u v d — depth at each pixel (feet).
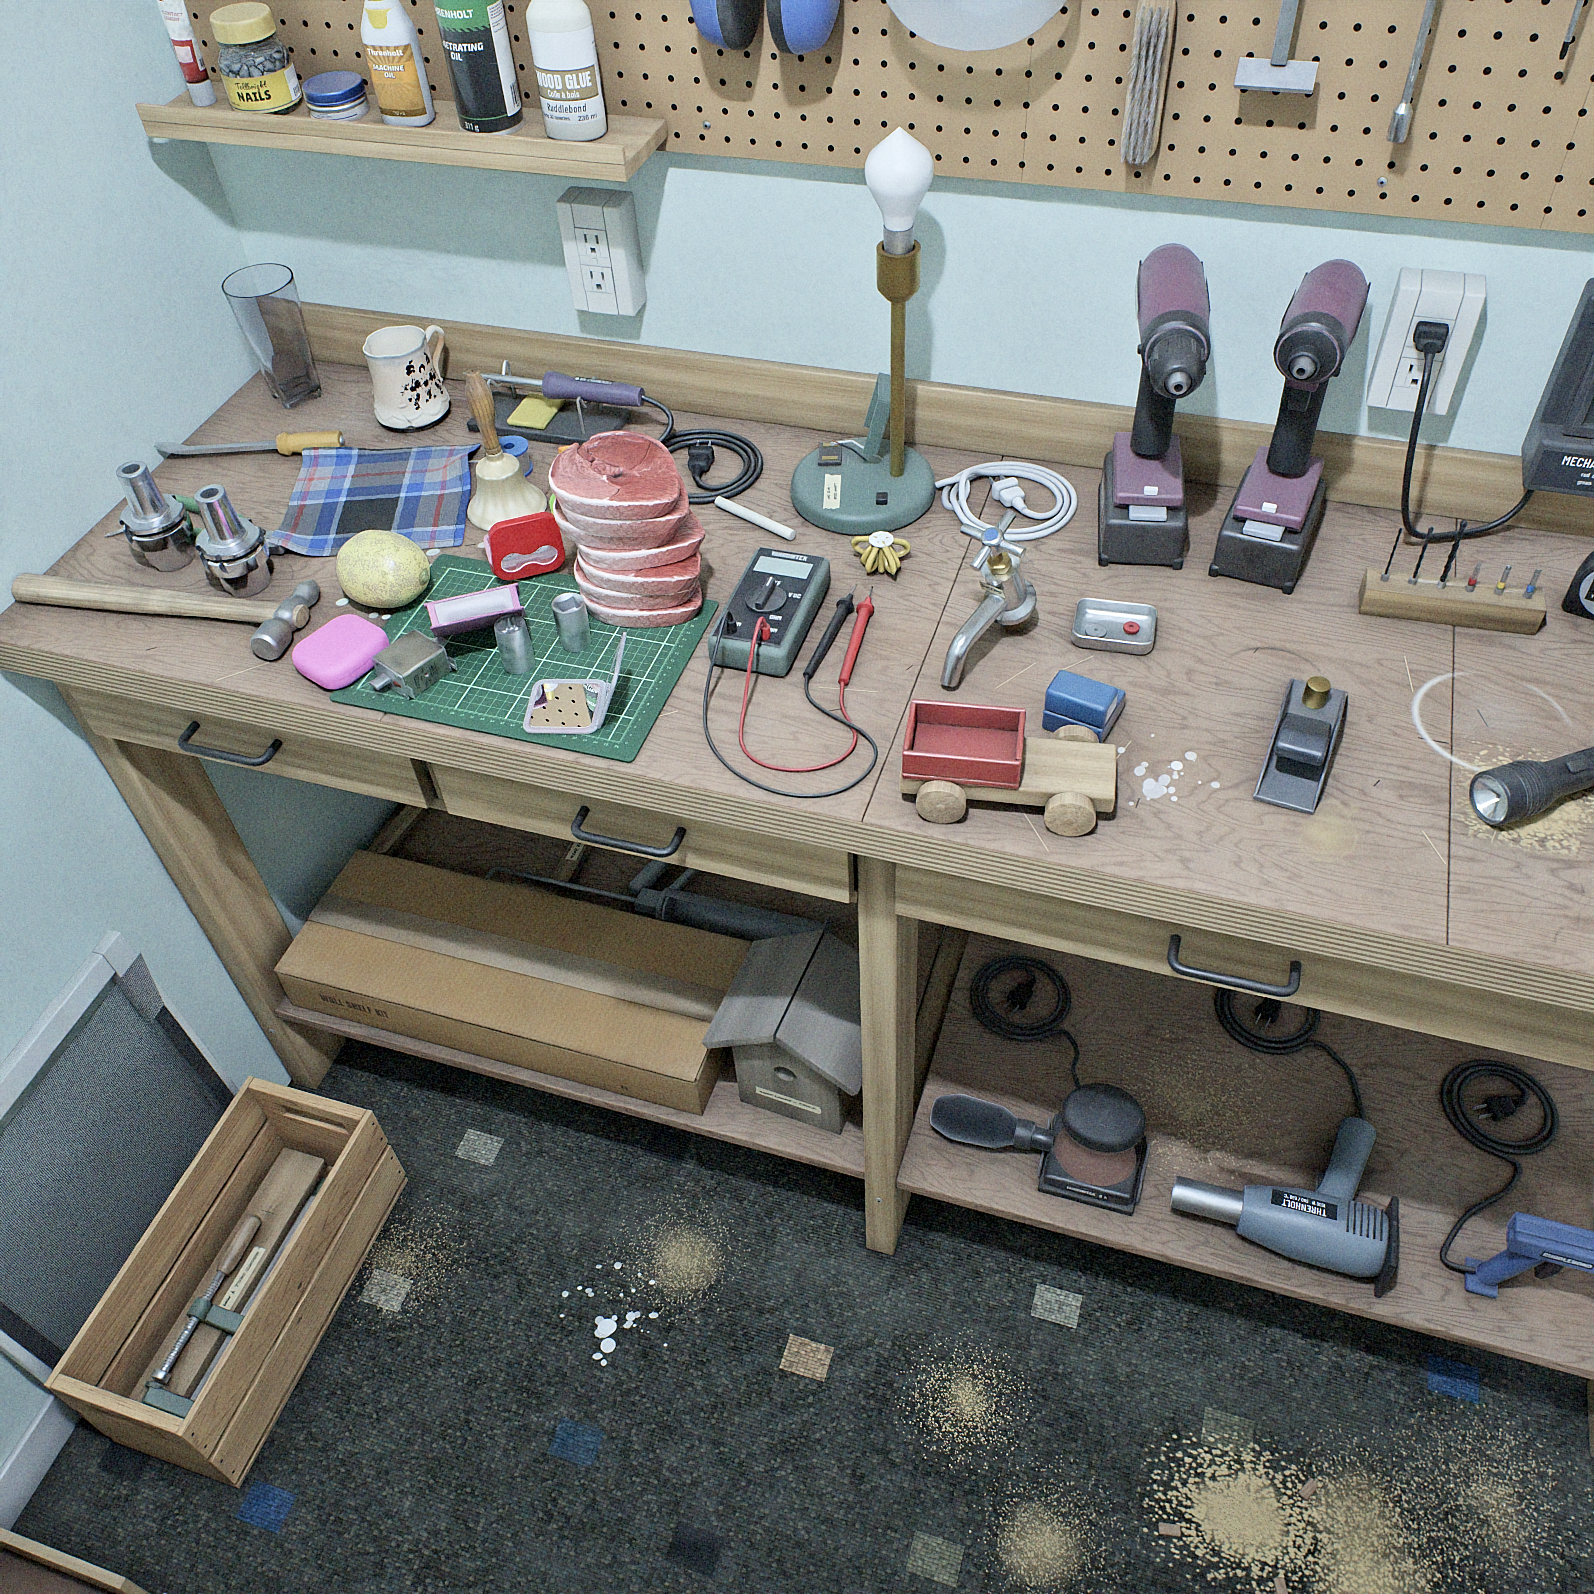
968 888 3.927
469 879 6.310
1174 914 3.591
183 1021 5.702
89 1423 5.689
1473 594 4.066
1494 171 3.693
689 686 4.121
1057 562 4.420
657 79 4.228
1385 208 3.844
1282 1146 5.524
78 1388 5.160
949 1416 5.532
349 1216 5.891
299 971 6.011
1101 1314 5.773
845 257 4.532
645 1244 6.082
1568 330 3.956
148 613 4.487
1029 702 4.001
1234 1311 5.752
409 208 4.921
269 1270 5.937
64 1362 5.229
